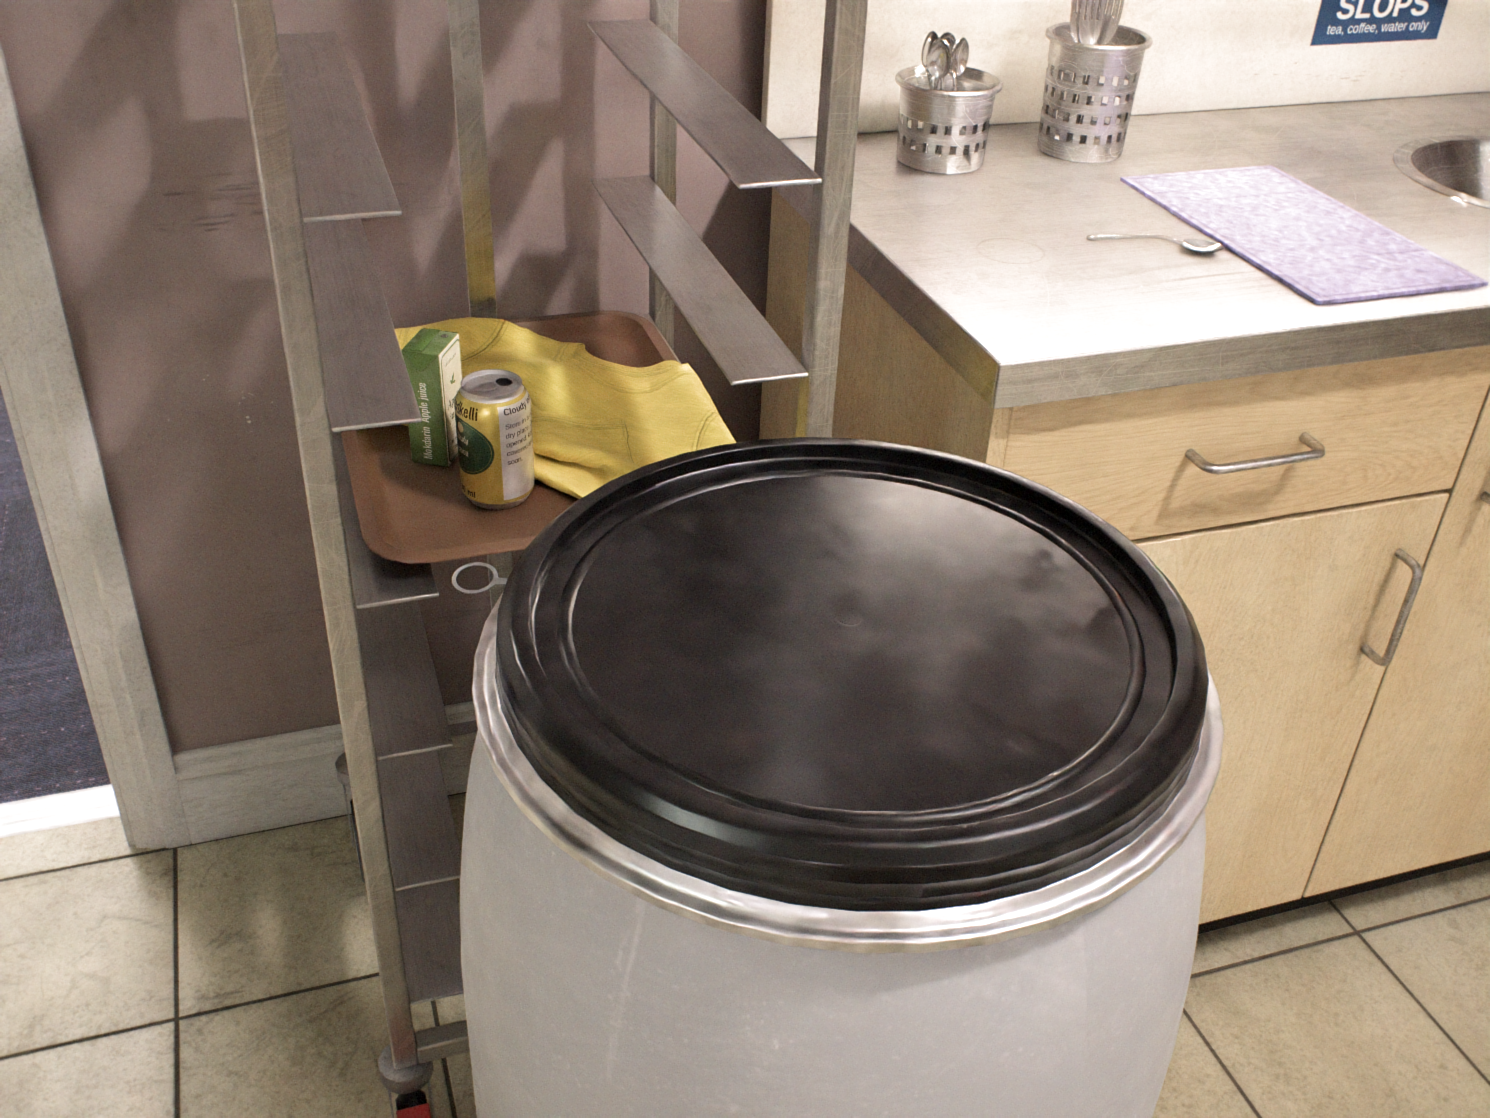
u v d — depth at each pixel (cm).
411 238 163.6
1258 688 157.1
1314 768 168.7
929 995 72.5
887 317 143.1
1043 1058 76.3
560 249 170.0
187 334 161.4
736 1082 75.0
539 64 157.5
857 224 144.6
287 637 187.2
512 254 168.5
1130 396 128.4
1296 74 184.2
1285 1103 170.1
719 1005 73.5
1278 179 160.1
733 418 190.7
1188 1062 174.4
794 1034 73.1
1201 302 131.5
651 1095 77.6
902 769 75.5
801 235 162.8
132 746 186.8
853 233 144.4
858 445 102.0
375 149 111.0
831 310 115.7
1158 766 75.1
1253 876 177.1
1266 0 176.9
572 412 143.0
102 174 149.4
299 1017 174.8
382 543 120.7
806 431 121.5
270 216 97.6
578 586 88.2
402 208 161.4
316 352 103.8
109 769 189.3
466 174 150.6
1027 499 98.4
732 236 176.2
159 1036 171.8
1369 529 148.6
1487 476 150.0
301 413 106.0
